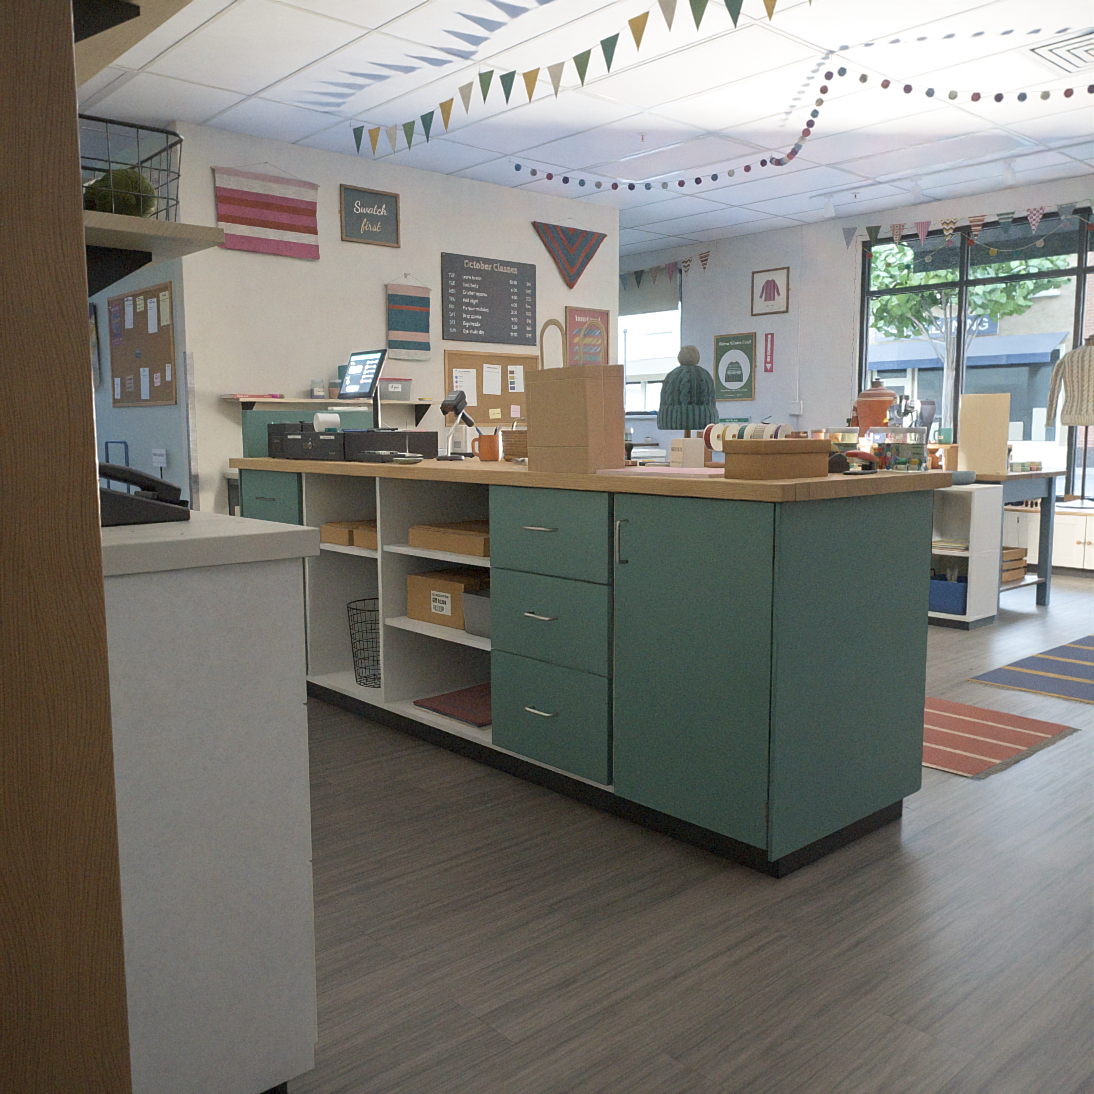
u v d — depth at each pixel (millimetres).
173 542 1296
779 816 2264
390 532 3405
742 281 9703
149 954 1331
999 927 2114
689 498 2350
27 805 913
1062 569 7019
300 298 6602
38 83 869
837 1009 1820
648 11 4217
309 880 1508
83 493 922
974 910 2189
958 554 5144
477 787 2948
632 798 2569
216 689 1362
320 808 2790
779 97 5606
